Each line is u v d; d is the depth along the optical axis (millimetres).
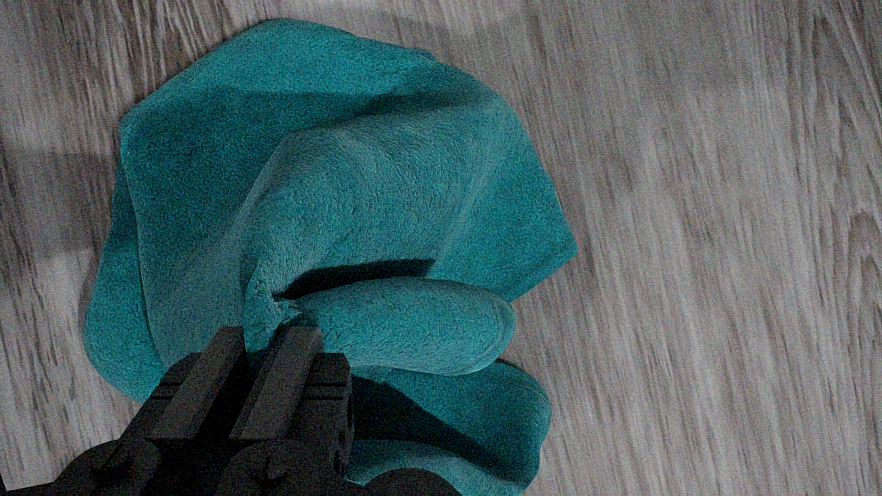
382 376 247
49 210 269
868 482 271
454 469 200
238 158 256
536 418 250
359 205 163
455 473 199
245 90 255
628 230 271
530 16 272
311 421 107
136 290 252
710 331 271
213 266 194
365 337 146
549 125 271
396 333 154
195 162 254
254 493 85
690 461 270
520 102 271
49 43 270
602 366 270
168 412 102
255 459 88
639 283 271
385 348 155
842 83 273
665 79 272
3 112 270
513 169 257
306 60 252
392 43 271
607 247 271
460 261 259
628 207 271
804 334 271
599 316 271
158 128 252
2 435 268
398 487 84
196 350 180
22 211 269
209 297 179
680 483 270
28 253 269
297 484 86
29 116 270
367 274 183
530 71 271
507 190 258
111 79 270
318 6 271
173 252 246
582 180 271
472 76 249
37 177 269
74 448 268
